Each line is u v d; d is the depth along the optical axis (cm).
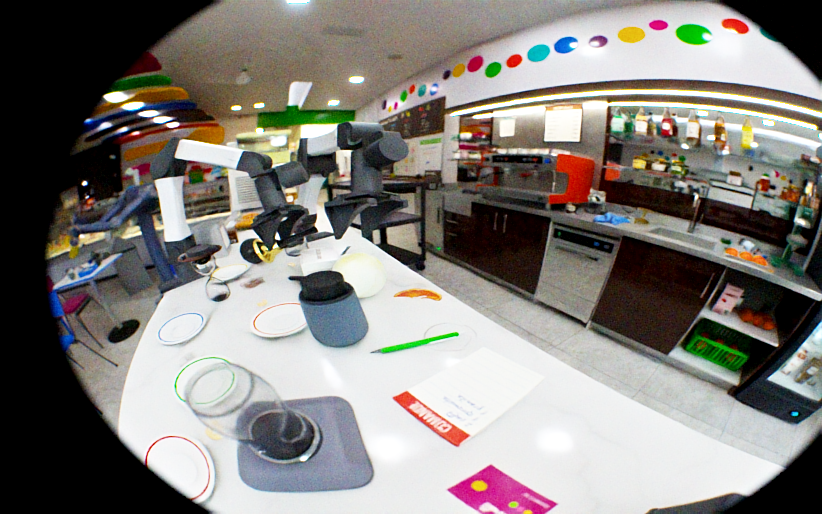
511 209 185.8
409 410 23.2
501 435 20.8
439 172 260.0
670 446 15.7
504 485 14.3
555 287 177.2
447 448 19.0
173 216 38.5
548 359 33.1
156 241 129.8
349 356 32.0
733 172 94.7
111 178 202.6
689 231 131.2
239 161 40.3
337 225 43.4
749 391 72.3
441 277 240.8
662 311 118.1
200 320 32.0
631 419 21.1
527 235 181.7
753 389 70.6
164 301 36.2
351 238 85.9
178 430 11.5
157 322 29.0
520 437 20.5
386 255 70.9
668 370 116.5
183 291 41.8
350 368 29.7
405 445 19.0
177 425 12.1
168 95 124.5
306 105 429.6
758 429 51.6
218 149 37.2
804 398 41.3
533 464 16.8
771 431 45.1
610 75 131.9
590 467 15.4
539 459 17.3
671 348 115.4
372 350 33.8
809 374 49.2
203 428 13.7
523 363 32.5
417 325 40.6
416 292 50.7
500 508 11.4
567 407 24.3
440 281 232.6
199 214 276.0
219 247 39.2
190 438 10.8
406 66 276.2
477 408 24.1
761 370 72.2
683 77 94.2
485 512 11.0
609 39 111.4
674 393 97.7
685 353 116.3
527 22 141.8
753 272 75.0
